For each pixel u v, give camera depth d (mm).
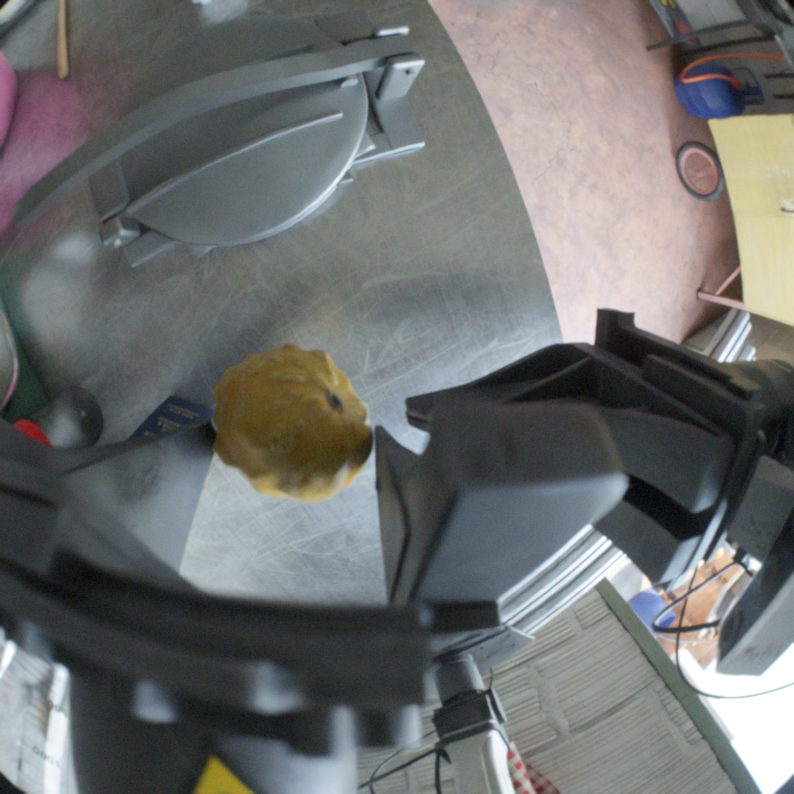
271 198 210
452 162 259
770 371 110
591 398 138
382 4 192
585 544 419
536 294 311
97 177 171
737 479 73
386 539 97
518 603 426
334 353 296
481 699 333
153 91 159
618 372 120
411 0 193
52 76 132
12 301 208
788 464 88
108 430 275
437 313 301
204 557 340
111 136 127
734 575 1406
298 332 284
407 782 453
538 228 1137
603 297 1272
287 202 213
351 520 355
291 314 279
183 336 266
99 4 106
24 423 172
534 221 1126
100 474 71
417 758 257
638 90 976
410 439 335
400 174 256
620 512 101
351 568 378
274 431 114
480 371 326
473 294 301
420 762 495
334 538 359
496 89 938
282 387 121
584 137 1038
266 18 156
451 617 66
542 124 1004
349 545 366
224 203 205
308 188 213
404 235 274
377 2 191
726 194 1216
